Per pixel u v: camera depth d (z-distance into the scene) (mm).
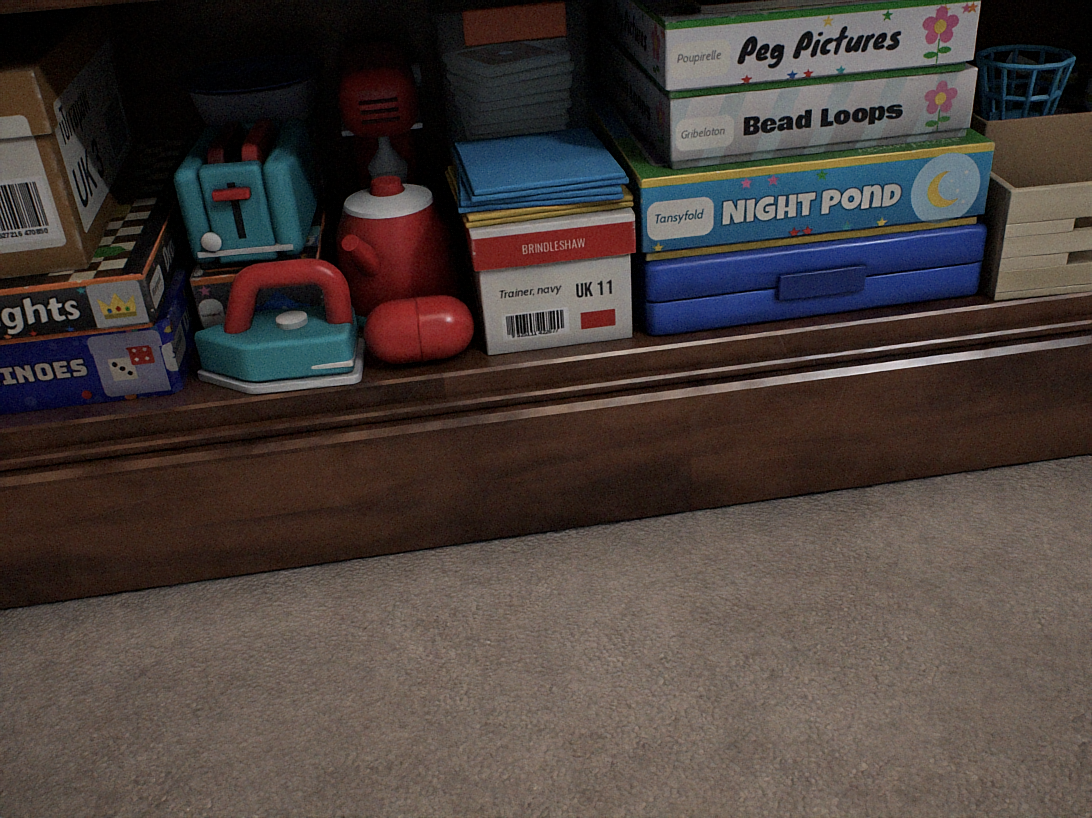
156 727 613
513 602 688
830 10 643
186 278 730
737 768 564
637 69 732
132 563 705
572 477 725
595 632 659
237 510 698
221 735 605
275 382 685
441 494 716
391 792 564
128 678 649
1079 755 558
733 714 596
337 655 655
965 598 665
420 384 694
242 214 702
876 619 654
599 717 600
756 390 713
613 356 706
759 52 650
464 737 593
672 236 690
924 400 739
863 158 682
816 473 756
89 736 611
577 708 607
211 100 796
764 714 595
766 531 735
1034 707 587
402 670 641
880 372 722
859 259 713
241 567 720
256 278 668
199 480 682
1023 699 593
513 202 669
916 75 675
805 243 709
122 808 565
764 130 676
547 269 687
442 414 699
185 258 753
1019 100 754
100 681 648
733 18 637
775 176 680
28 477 666
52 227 633
